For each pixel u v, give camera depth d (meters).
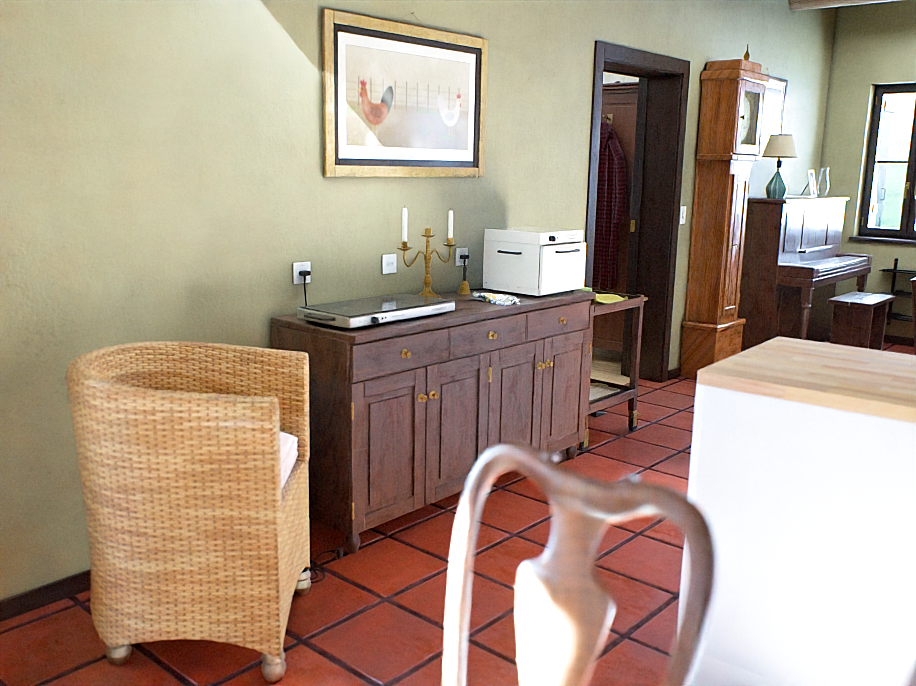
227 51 3.056
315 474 3.295
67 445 2.829
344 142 3.510
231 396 2.260
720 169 5.796
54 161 2.662
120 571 2.381
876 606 2.112
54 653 2.571
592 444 4.605
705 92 5.739
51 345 2.740
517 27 4.239
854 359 2.490
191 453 2.267
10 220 2.591
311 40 3.322
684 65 5.526
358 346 3.079
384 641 2.672
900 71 7.157
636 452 4.490
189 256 3.064
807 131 7.329
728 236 5.870
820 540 2.174
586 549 1.148
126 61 2.786
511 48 4.228
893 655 2.104
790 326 6.781
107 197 2.806
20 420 2.702
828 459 2.132
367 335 3.077
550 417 4.108
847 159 7.527
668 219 5.736
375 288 3.776
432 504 3.760
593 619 1.130
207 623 2.385
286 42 3.237
